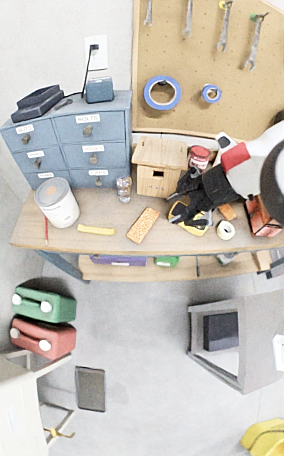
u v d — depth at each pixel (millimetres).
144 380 758
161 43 293
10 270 773
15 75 313
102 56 331
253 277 1206
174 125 543
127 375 776
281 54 231
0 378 218
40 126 339
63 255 1264
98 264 1051
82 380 693
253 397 564
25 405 214
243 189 228
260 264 1036
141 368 814
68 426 411
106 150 431
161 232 478
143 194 553
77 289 1119
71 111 320
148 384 739
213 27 226
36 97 289
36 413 229
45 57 295
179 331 980
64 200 399
